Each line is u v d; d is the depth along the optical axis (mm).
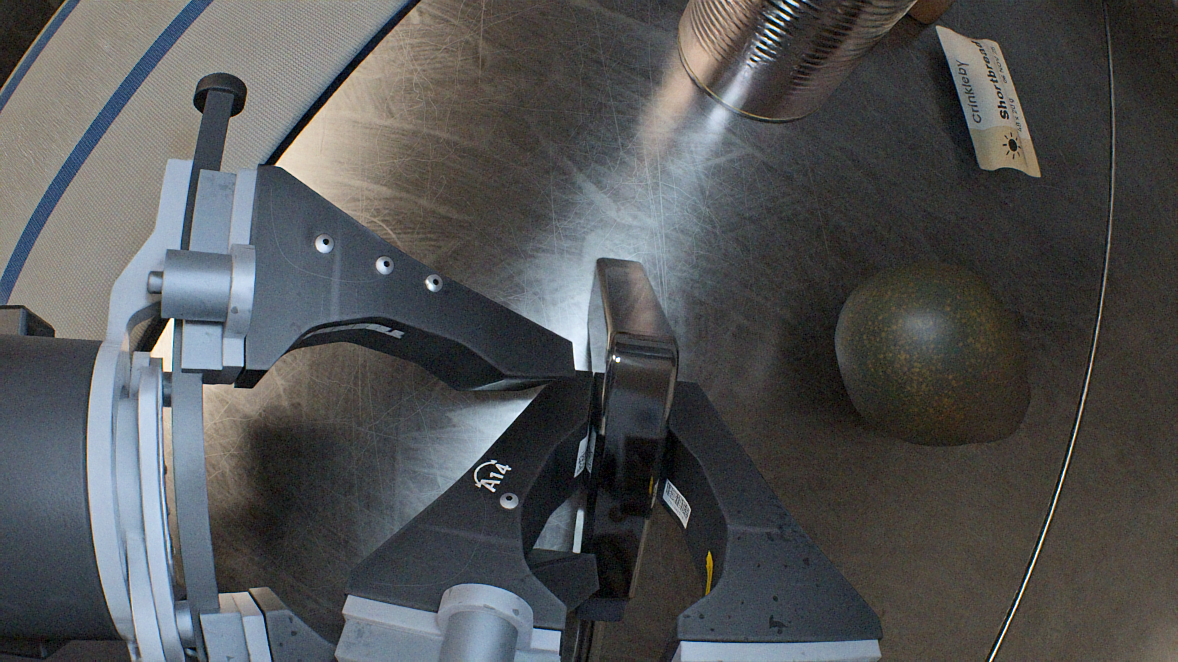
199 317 84
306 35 207
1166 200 276
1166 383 253
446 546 107
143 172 188
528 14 226
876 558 212
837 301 225
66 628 55
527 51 223
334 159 207
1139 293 257
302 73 205
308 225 106
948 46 246
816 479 213
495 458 128
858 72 244
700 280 218
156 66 195
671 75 229
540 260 211
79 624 57
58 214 178
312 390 194
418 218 208
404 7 219
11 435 51
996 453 226
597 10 230
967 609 214
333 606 184
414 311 118
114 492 63
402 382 199
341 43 209
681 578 202
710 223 222
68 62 186
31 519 51
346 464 192
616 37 229
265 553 183
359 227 113
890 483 217
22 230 174
